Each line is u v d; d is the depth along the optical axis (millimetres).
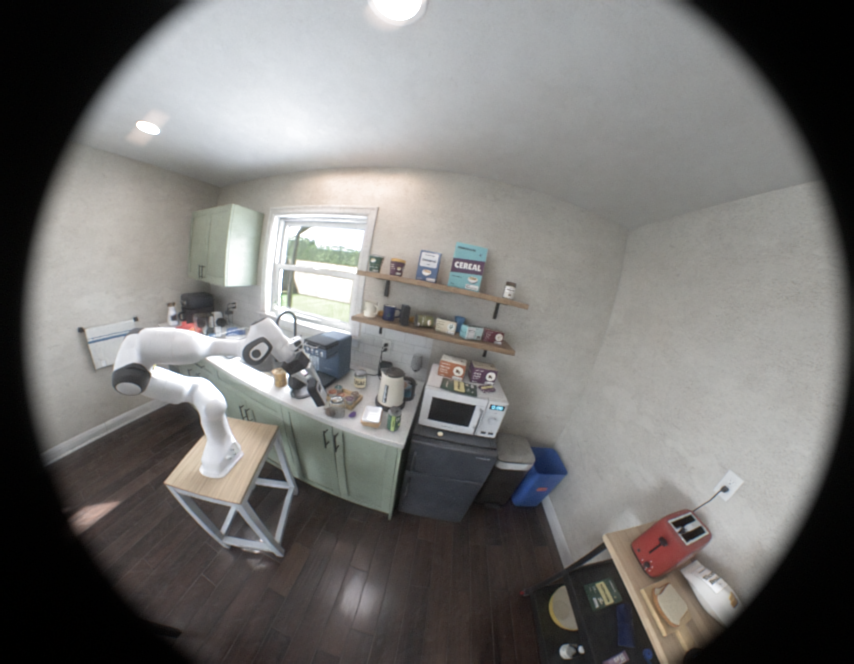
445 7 158
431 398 952
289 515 815
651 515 440
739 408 264
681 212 559
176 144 435
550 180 878
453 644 328
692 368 512
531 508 1208
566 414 1372
